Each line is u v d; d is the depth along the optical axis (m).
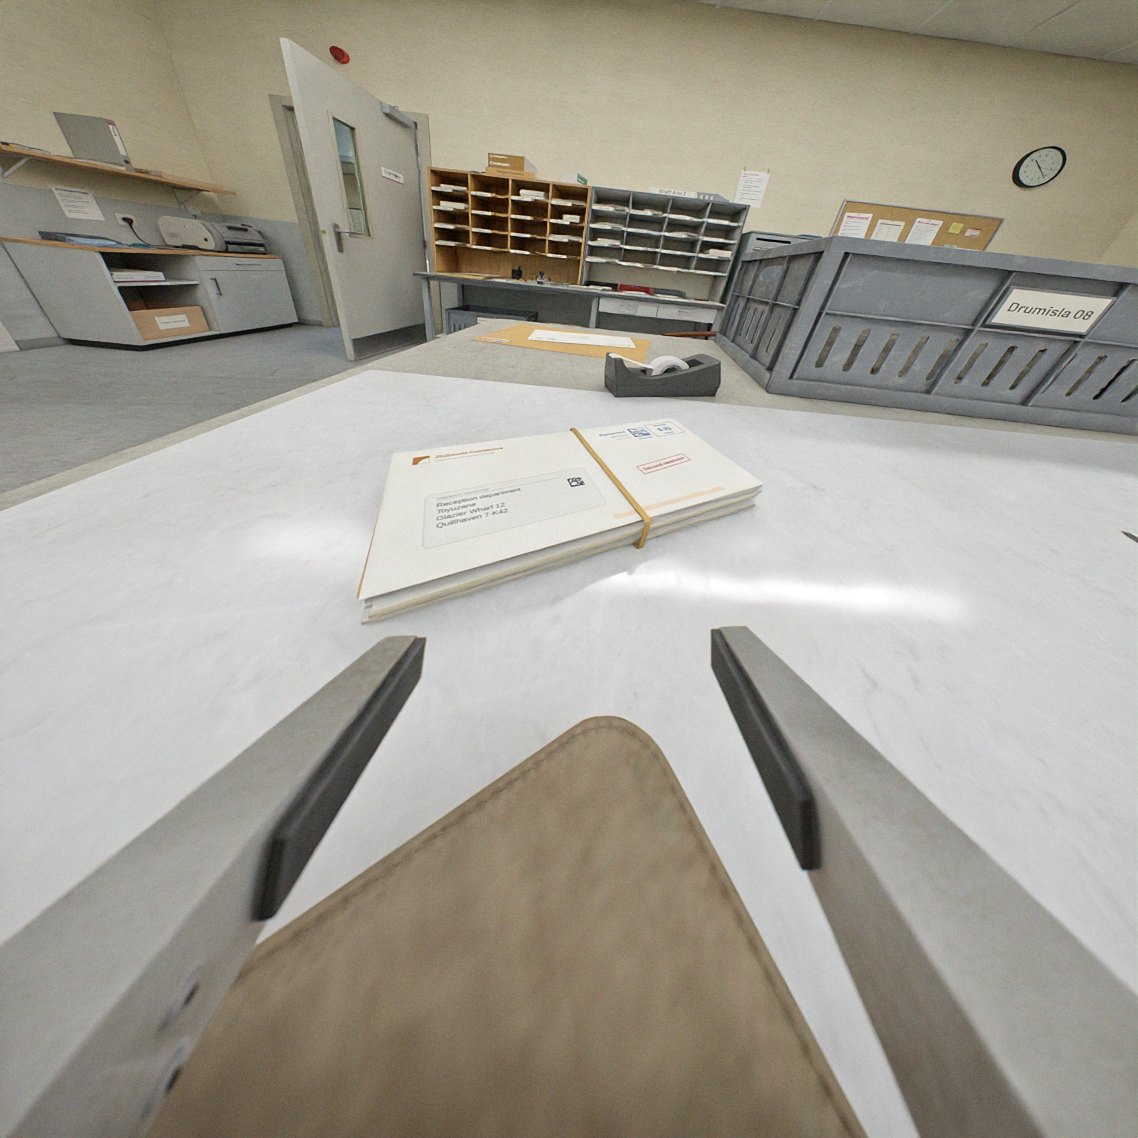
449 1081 0.051
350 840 0.087
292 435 0.259
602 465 0.223
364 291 2.178
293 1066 0.051
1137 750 0.123
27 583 0.137
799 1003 0.073
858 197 2.510
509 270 2.757
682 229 2.602
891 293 0.429
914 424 0.431
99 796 0.089
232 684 0.114
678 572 0.176
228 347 2.213
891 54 2.145
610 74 2.206
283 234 2.674
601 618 0.149
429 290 2.309
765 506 0.237
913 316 0.440
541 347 0.612
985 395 0.483
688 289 2.809
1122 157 2.378
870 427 0.405
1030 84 2.204
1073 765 0.117
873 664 0.142
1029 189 2.473
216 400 1.520
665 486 0.210
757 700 0.056
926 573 0.194
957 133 2.327
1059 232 2.601
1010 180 2.449
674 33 2.113
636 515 0.182
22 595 0.133
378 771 0.098
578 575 0.168
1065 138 2.332
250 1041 0.052
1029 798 0.108
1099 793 0.111
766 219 2.584
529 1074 0.052
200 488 0.197
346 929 0.061
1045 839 0.100
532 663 0.129
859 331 0.453
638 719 0.116
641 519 0.180
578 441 0.252
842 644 0.149
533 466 0.215
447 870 0.068
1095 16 1.838
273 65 2.206
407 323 2.660
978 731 0.123
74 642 0.120
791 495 0.253
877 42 2.120
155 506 0.181
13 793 0.088
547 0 2.052
